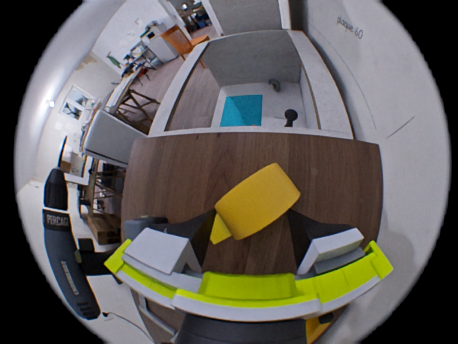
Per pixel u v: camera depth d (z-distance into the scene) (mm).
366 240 101
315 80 236
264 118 644
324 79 229
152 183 248
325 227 65
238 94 739
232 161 205
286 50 446
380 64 63
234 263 162
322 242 51
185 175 225
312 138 176
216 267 166
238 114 694
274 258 148
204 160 221
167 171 241
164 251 55
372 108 134
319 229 65
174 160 242
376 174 122
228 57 560
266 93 683
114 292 327
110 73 2506
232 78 722
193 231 77
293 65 527
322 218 143
